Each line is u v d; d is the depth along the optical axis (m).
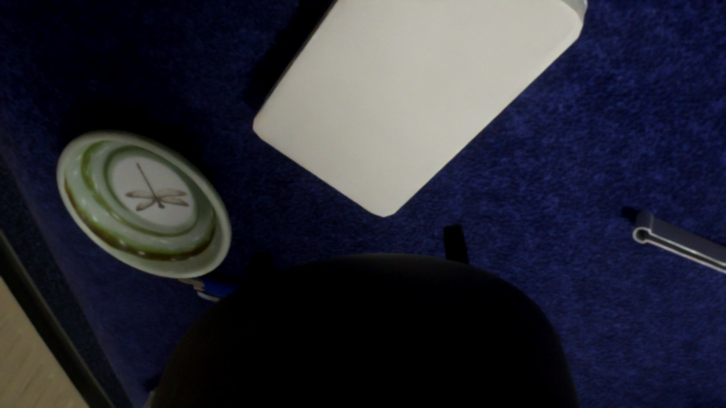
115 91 0.367
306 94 0.311
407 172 0.323
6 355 1.530
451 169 0.344
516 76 0.279
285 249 0.411
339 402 0.083
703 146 0.299
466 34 0.273
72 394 1.730
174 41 0.339
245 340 0.118
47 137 0.405
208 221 0.393
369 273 0.126
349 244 0.394
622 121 0.304
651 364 0.391
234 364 0.114
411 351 0.109
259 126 0.329
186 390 0.116
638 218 0.326
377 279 0.124
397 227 0.377
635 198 0.326
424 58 0.284
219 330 0.125
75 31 0.349
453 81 0.288
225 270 0.433
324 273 0.128
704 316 0.358
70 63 0.363
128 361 0.538
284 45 0.325
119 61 0.355
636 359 0.390
